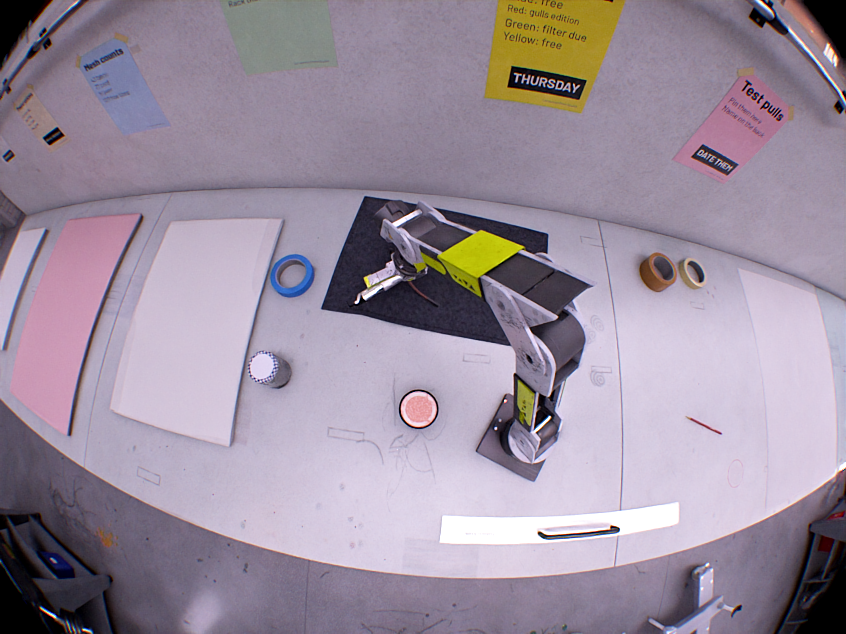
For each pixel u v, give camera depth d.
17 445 1.136
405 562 0.522
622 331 0.712
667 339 0.708
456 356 0.680
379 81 0.529
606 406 0.645
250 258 0.738
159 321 0.668
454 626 1.100
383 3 0.378
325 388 0.646
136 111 0.528
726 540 1.174
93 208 0.837
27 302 0.681
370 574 1.196
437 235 0.409
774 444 0.588
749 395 0.649
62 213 0.839
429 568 0.518
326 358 0.670
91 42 0.295
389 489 0.577
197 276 0.717
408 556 0.527
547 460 0.602
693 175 0.599
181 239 0.759
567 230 0.816
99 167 0.689
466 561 0.525
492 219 0.817
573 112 0.539
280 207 0.817
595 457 0.603
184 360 0.636
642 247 0.811
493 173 0.743
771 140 0.409
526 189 0.779
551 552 0.529
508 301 0.277
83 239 0.763
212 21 0.369
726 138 0.467
